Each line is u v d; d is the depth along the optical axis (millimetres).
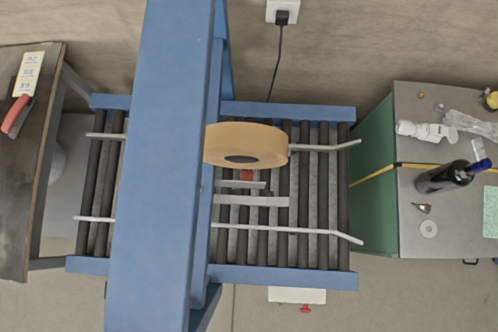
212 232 1208
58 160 1551
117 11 927
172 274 398
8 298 1638
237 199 908
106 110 1220
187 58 458
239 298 1656
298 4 821
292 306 1650
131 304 391
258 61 1165
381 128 1216
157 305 391
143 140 433
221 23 788
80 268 1092
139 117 440
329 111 1211
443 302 1651
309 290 1106
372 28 946
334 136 1286
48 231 1563
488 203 994
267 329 1627
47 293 1651
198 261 729
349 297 1660
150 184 421
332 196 1237
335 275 1092
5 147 988
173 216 413
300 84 1320
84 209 1130
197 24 469
